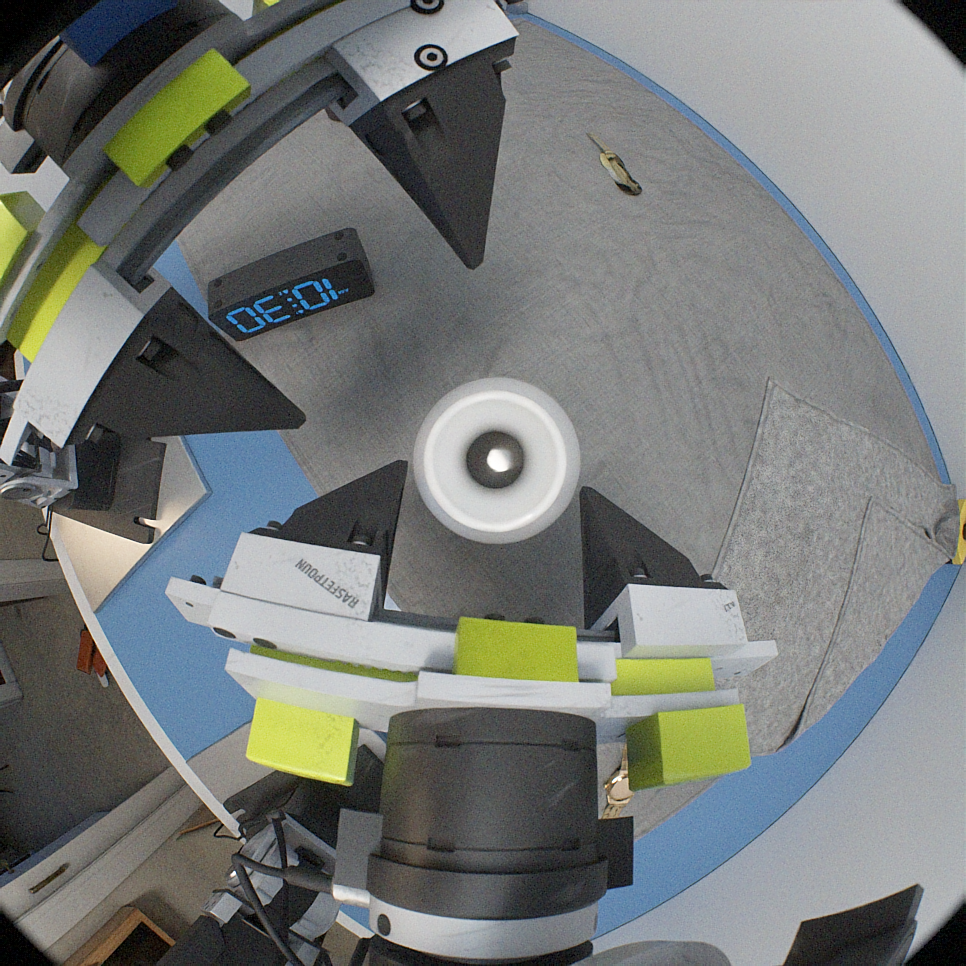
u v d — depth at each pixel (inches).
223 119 2.07
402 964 2.00
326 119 16.77
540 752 3.39
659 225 16.25
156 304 3.27
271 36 2.04
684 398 15.62
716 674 5.43
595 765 3.74
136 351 3.11
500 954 2.00
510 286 15.91
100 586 14.42
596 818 3.37
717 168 16.68
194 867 30.64
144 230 2.72
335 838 11.28
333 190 16.31
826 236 16.11
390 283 15.90
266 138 2.95
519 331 15.77
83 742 46.70
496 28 2.56
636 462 15.42
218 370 3.94
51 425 2.81
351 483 6.21
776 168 15.75
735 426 15.56
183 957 3.44
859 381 15.83
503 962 2.18
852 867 7.49
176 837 32.49
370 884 2.76
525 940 2.12
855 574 14.82
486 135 3.67
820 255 16.38
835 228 15.13
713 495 15.35
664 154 16.66
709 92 15.00
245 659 3.75
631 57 16.67
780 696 14.55
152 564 15.03
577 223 16.19
